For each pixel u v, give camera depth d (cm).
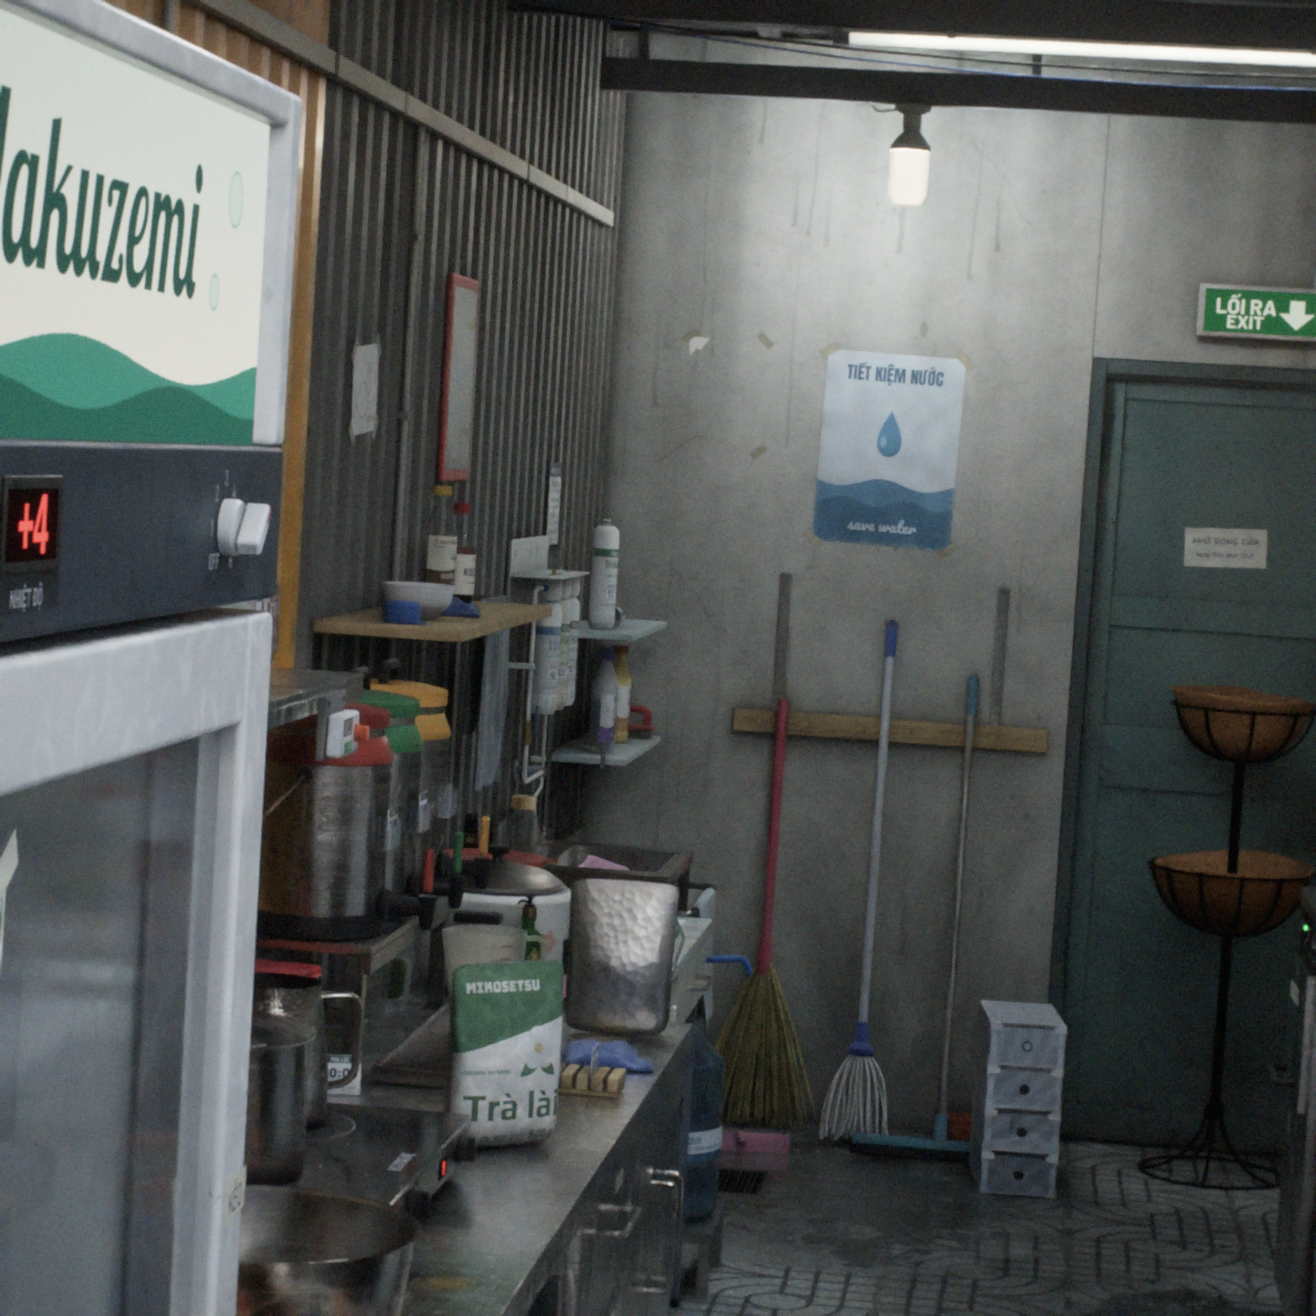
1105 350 861.0
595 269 841.6
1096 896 872.9
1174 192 856.7
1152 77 855.7
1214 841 868.5
